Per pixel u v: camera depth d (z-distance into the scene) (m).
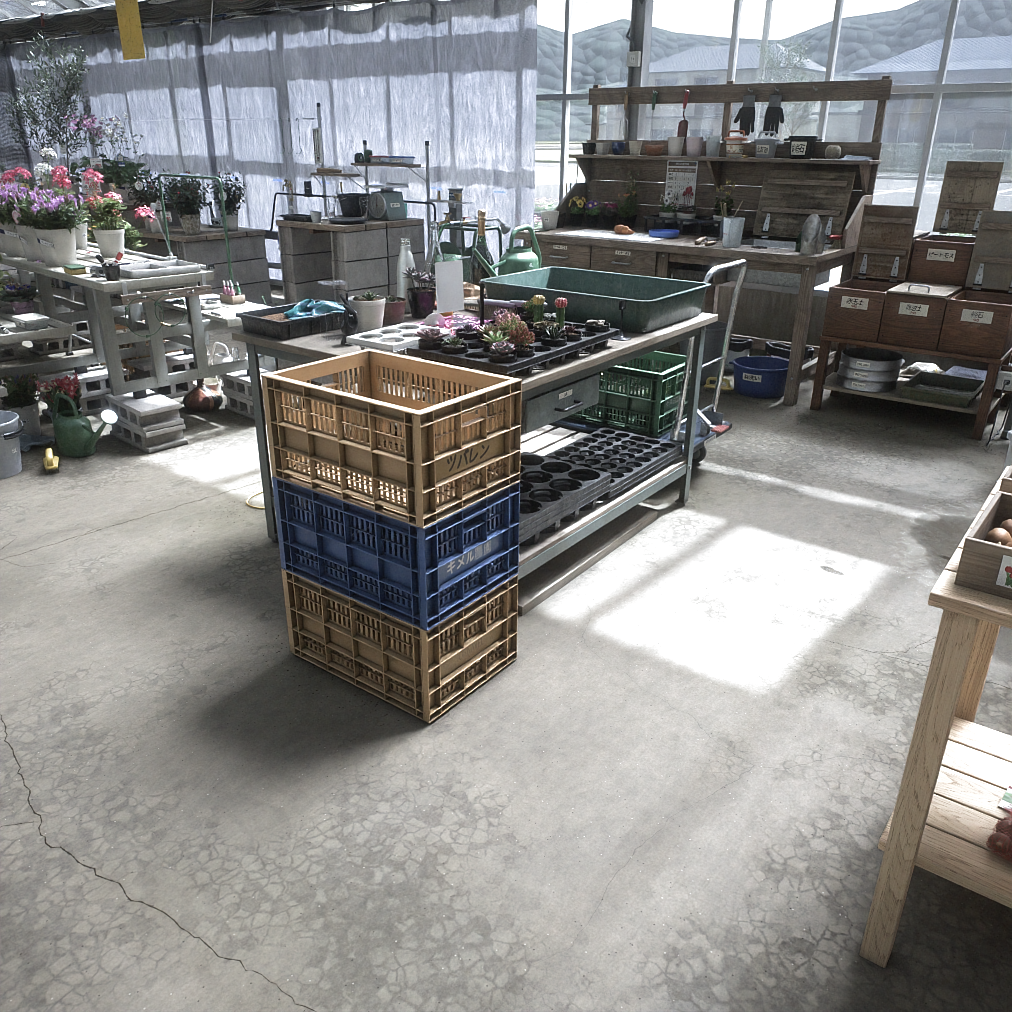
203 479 3.590
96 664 2.330
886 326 4.242
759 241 4.985
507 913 1.592
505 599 2.251
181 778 1.919
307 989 1.447
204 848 1.731
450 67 5.899
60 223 3.971
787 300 5.397
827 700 2.208
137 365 4.577
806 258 4.305
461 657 2.168
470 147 5.994
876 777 1.942
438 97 6.030
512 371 2.179
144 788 1.889
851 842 1.761
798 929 1.566
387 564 2.028
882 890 1.444
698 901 1.621
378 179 6.598
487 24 5.622
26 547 2.985
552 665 2.344
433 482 1.881
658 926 1.569
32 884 1.645
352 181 6.755
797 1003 1.431
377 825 1.793
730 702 2.197
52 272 3.930
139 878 1.660
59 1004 1.418
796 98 4.853
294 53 6.710
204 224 7.567
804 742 2.053
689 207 5.357
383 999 1.431
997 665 2.363
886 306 4.213
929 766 1.323
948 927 1.572
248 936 1.542
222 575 2.808
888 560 2.950
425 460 1.856
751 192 5.163
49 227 3.924
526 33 5.472
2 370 4.123
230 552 2.963
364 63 6.321
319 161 6.635
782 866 1.701
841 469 3.765
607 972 1.481
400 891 1.637
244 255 7.090
